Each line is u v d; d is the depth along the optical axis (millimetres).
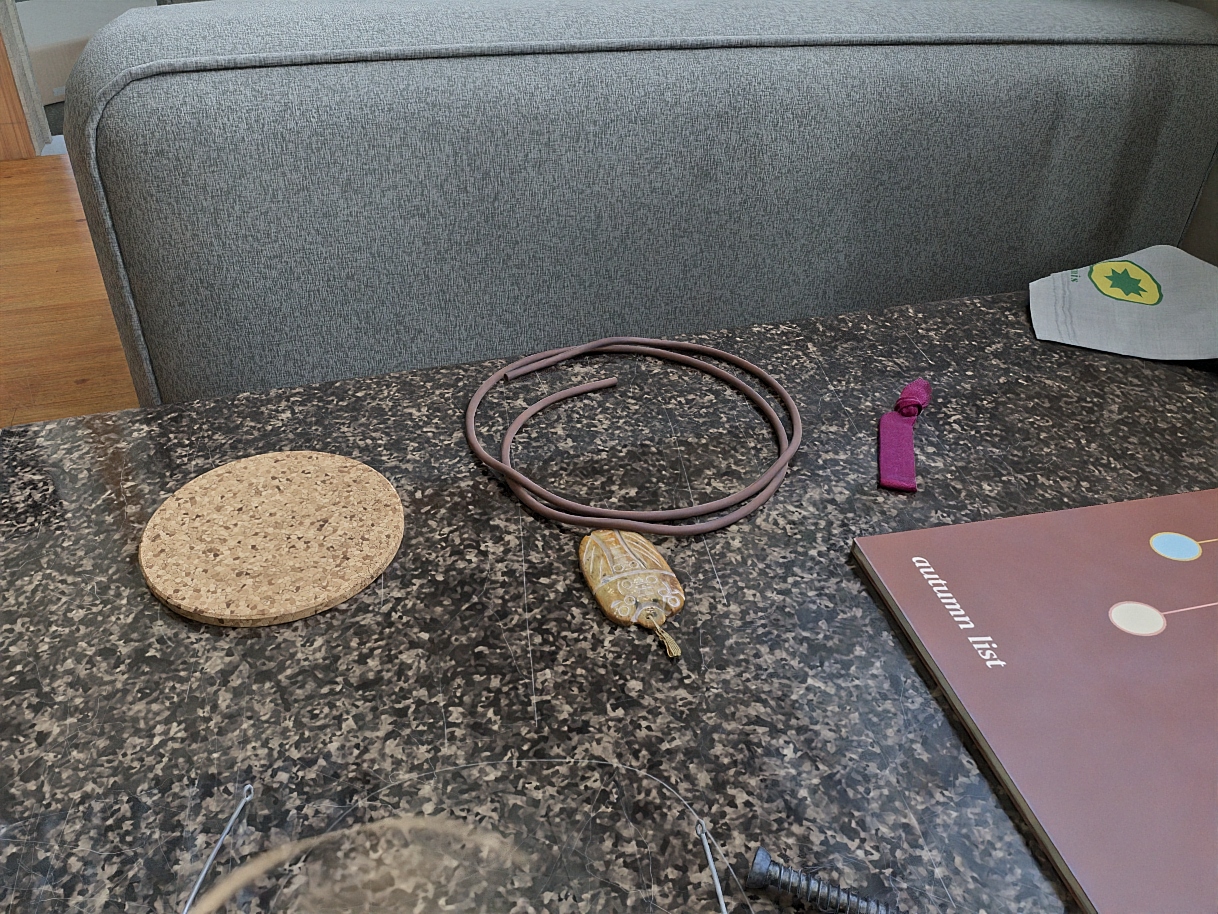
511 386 455
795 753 286
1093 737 286
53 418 1198
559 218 516
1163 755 281
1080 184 622
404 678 304
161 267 461
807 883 243
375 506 367
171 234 452
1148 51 595
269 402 435
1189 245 779
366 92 449
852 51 528
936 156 571
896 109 544
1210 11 719
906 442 424
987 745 286
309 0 481
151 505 370
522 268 527
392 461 401
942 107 553
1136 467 421
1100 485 408
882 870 255
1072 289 548
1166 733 288
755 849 259
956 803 273
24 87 1979
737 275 578
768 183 544
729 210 548
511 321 545
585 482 395
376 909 240
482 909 242
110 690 294
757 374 470
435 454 407
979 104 561
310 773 273
